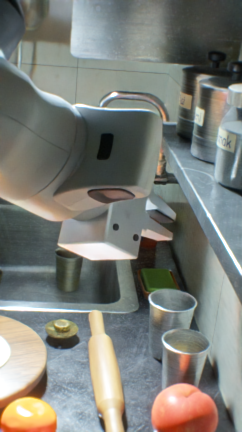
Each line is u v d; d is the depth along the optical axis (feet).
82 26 2.901
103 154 1.411
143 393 2.954
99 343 3.103
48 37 5.023
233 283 1.474
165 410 2.537
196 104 2.563
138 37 2.937
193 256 3.846
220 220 1.733
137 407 2.852
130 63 5.147
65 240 1.655
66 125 1.404
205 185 2.034
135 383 3.023
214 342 3.230
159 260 4.405
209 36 2.957
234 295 2.913
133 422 2.752
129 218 1.656
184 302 3.271
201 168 2.224
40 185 1.407
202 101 2.274
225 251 1.560
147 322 3.580
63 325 3.305
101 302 4.891
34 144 1.346
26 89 1.315
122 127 1.426
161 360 3.221
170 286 3.838
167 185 4.943
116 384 2.805
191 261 3.896
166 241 4.745
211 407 2.557
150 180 1.394
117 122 1.437
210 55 2.568
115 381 2.823
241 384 2.731
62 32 5.015
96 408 2.823
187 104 2.592
